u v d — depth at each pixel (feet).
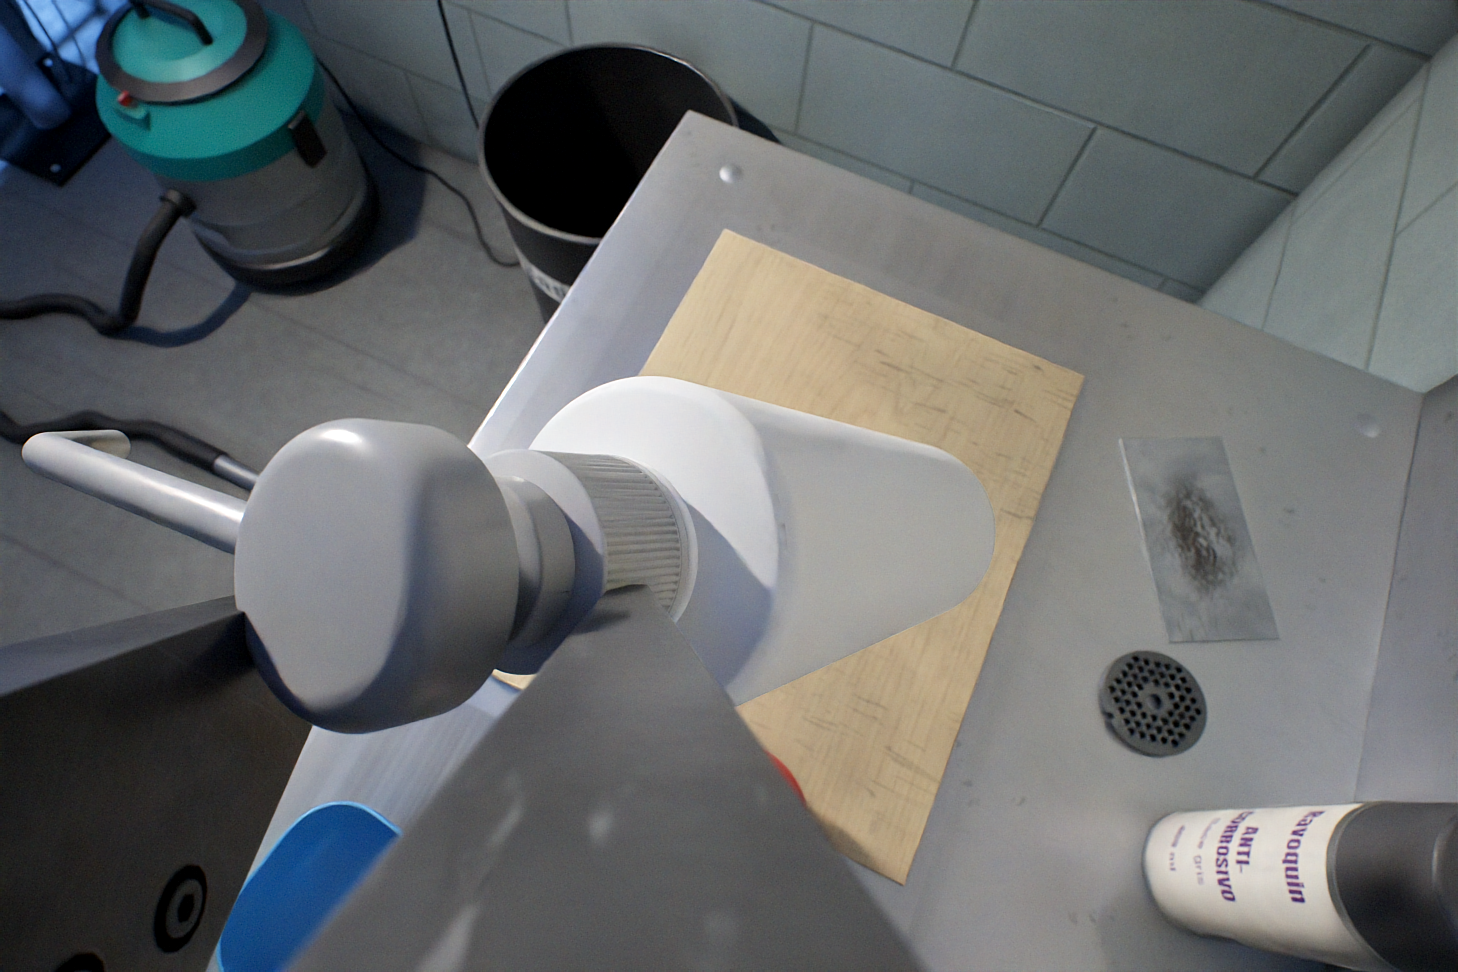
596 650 0.266
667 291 2.017
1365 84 2.989
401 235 5.647
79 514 4.849
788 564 0.439
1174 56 3.194
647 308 1.998
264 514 0.319
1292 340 2.907
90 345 5.266
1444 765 1.455
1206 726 1.669
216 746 0.307
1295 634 1.744
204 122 4.245
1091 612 1.749
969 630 1.708
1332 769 1.645
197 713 0.296
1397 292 2.392
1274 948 1.295
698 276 2.013
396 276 5.523
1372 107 3.042
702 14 3.975
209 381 5.195
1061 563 1.788
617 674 0.239
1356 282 2.650
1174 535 1.811
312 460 0.307
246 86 4.275
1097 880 1.558
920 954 1.504
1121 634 1.734
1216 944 1.524
